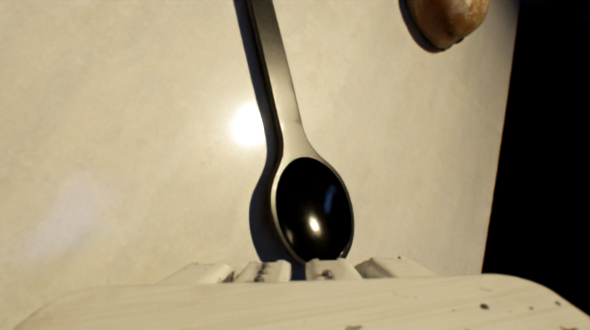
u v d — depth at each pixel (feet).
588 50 3.227
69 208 0.536
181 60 0.687
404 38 1.159
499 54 1.599
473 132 1.318
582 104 3.756
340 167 0.884
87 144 0.566
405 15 1.189
